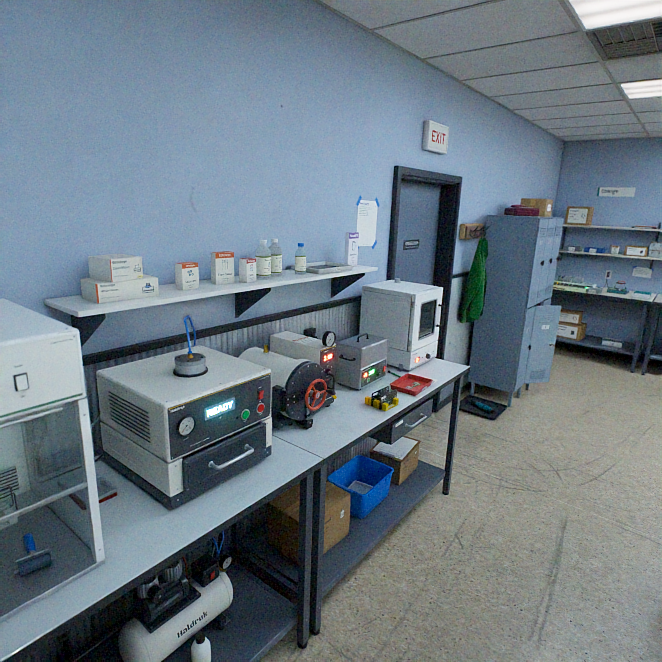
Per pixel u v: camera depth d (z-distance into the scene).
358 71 2.555
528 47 2.727
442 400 4.384
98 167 1.573
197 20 1.755
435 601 2.217
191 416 1.385
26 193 1.420
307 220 2.453
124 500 1.461
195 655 1.630
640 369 5.707
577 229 6.253
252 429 1.599
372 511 2.593
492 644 2.006
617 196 5.903
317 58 2.289
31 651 0.990
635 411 4.468
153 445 1.398
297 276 2.181
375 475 2.793
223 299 2.106
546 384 5.091
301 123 2.286
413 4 2.212
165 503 1.417
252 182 2.112
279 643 1.976
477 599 2.237
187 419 1.382
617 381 5.263
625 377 5.404
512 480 3.244
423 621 2.107
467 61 3.028
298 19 2.146
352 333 2.954
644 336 5.992
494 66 3.110
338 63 2.416
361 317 2.837
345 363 2.406
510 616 2.149
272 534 2.281
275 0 2.023
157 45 1.653
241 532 2.281
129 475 1.540
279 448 1.808
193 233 1.917
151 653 1.572
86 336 1.562
